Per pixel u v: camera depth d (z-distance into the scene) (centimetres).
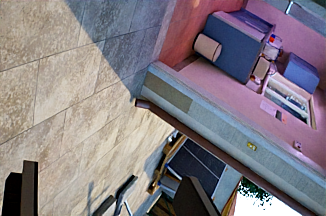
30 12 121.2
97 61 194.8
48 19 134.0
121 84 247.3
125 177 393.2
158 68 285.1
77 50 168.1
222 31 403.8
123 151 334.5
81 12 155.0
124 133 310.0
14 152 153.5
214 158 652.1
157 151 506.9
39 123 164.7
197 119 278.0
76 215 286.7
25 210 9.5
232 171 768.9
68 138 204.8
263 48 404.6
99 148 265.7
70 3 143.2
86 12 159.1
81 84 189.3
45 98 160.0
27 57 132.4
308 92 527.4
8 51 119.4
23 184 10.4
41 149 178.2
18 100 139.4
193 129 283.2
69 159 220.2
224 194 801.2
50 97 164.0
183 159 592.7
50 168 198.9
